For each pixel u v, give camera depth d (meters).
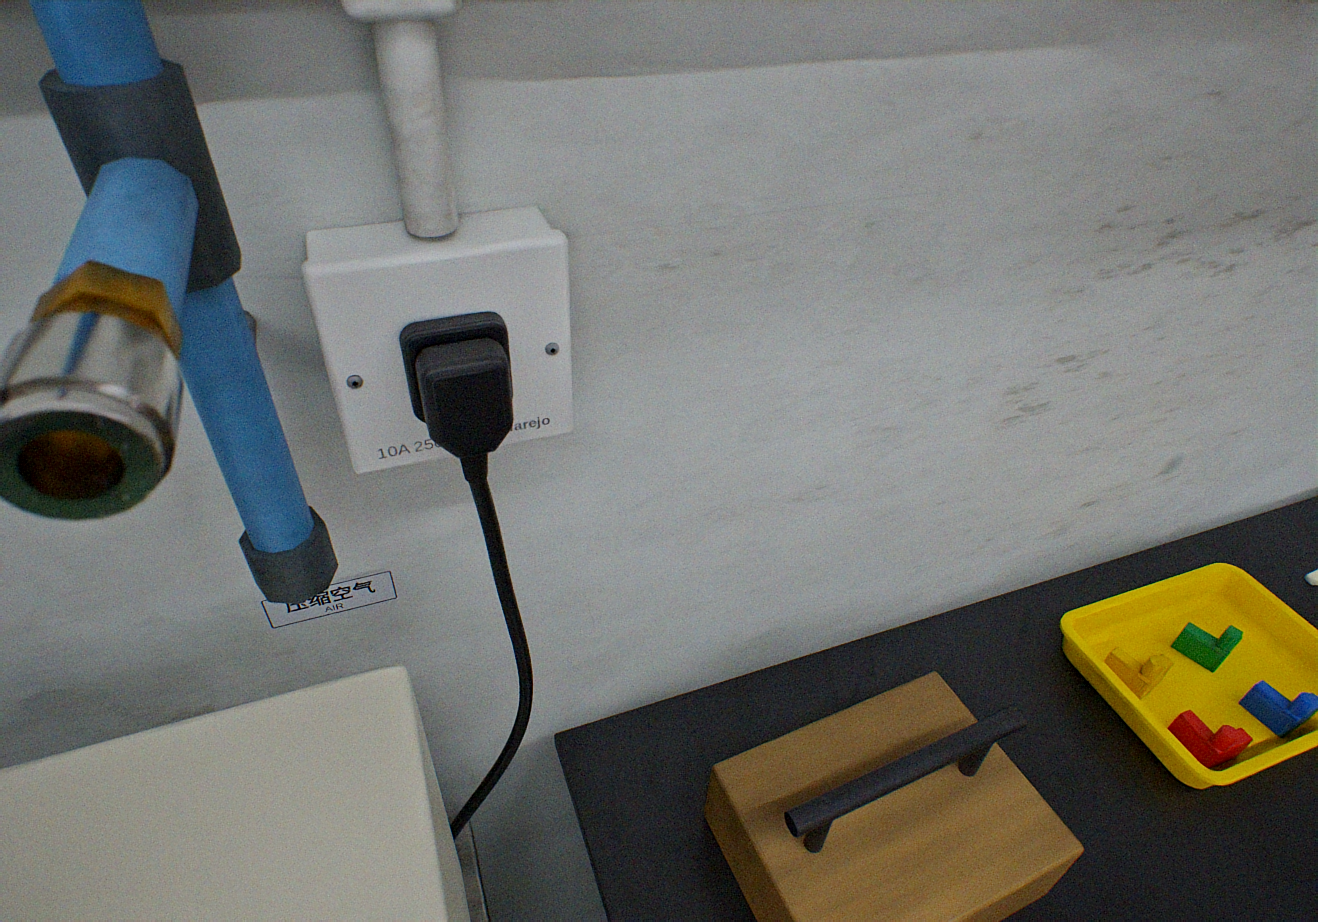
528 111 0.269
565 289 0.277
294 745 0.295
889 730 0.444
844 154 0.323
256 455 0.245
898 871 0.385
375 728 0.301
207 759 0.290
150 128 0.180
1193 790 0.482
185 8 0.220
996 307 0.413
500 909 0.656
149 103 0.178
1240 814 0.471
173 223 0.169
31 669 0.339
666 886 0.430
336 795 0.281
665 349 0.353
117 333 0.125
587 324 0.330
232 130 0.242
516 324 0.279
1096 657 0.519
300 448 0.319
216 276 0.206
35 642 0.331
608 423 0.368
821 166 0.323
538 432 0.313
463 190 0.278
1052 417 0.494
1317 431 0.640
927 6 0.296
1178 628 0.572
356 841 0.269
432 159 0.244
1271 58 0.373
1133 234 0.415
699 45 0.275
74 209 0.240
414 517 0.362
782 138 0.309
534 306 0.277
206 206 0.198
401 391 0.279
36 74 0.217
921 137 0.331
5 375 0.114
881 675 0.538
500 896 0.640
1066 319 0.439
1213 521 0.677
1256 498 0.679
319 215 0.266
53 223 0.240
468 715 0.471
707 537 0.447
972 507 0.526
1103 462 0.550
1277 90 0.387
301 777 0.286
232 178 0.250
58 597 0.322
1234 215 0.435
